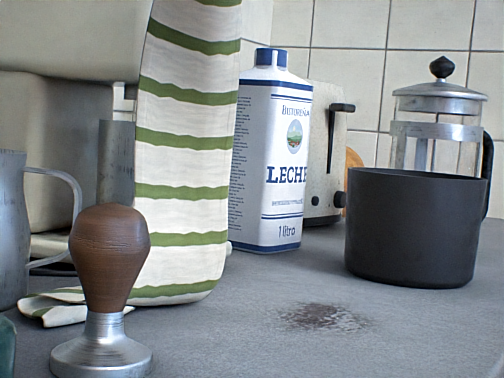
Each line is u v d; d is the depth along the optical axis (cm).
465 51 137.2
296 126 78.9
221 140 51.6
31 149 62.8
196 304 54.5
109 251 37.1
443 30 138.6
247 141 77.8
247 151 77.8
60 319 45.9
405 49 141.9
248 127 77.7
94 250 37.1
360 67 145.7
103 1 58.9
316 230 99.3
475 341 50.6
